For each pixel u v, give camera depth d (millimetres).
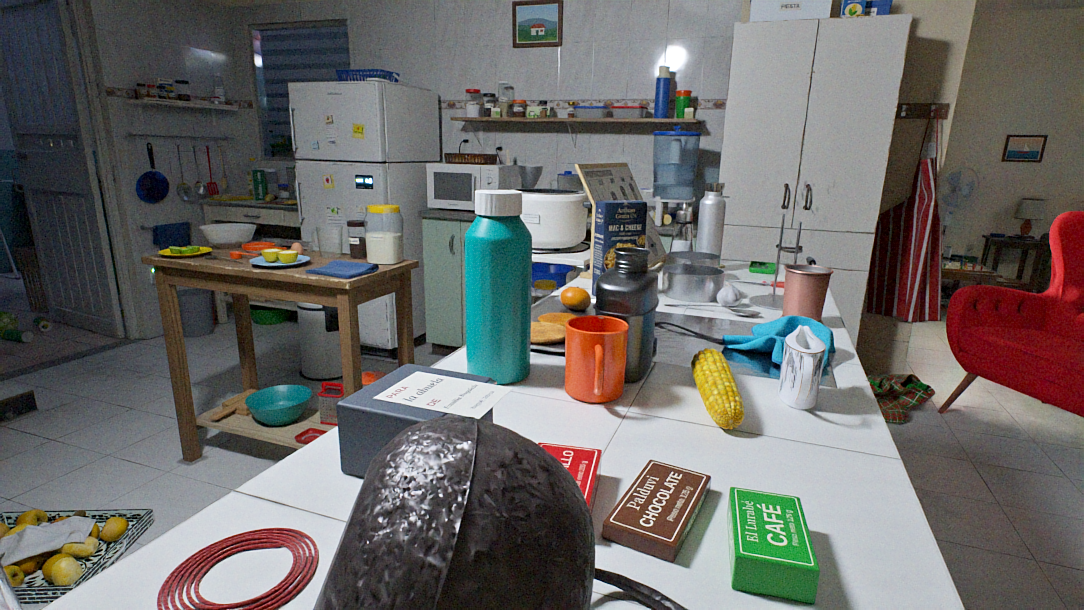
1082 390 2336
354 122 3075
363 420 544
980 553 1895
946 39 2678
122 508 2010
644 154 3261
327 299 1893
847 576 449
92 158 3421
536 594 255
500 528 260
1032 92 5205
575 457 557
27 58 3489
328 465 585
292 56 5420
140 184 3507
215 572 436
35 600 1590
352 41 3722
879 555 474
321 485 550
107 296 3627
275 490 541
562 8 3213
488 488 270
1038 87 5183
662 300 1274
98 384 3015
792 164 2653
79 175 3468
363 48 3706
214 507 514
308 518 501
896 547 484
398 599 240
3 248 5363
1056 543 1956
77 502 2038
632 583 419
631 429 677
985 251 5528
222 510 510
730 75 2655
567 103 3342
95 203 3466
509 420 691
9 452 2349
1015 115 5284
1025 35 5131
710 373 743
